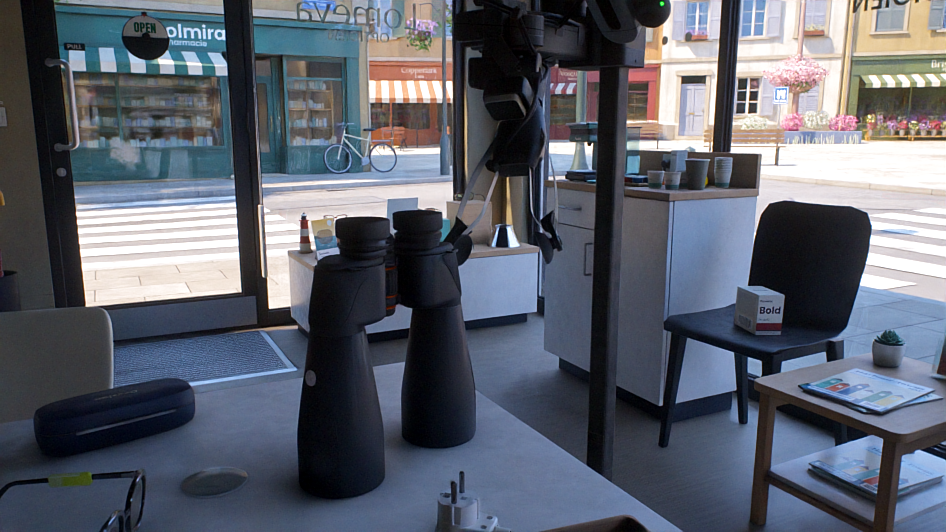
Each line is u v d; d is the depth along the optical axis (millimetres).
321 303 654
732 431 2650
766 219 2574
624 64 1132
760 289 2355
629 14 1007
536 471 725
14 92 3337
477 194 4242
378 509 652
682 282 2593
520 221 4417
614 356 1267
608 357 1252
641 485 2245
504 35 916
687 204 2540
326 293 653
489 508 654
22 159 3395
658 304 2603
